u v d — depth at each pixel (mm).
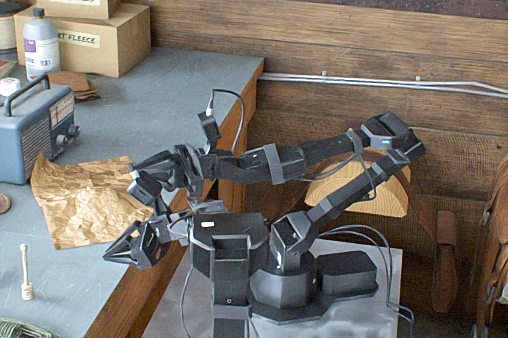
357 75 2761
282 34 2755
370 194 2438
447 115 2758
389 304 1659
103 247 1664
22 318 1446
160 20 2819
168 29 2827
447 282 2538
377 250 1859
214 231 1029
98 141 2119
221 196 2947
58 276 1566
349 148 1564
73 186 1891
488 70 2666
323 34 2726
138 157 2043
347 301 1679
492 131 2751
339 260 1715
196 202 1382
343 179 2435
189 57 2740
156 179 1477
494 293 2260
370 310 1654
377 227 2992
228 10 2757
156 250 1370
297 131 2893
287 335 1572
